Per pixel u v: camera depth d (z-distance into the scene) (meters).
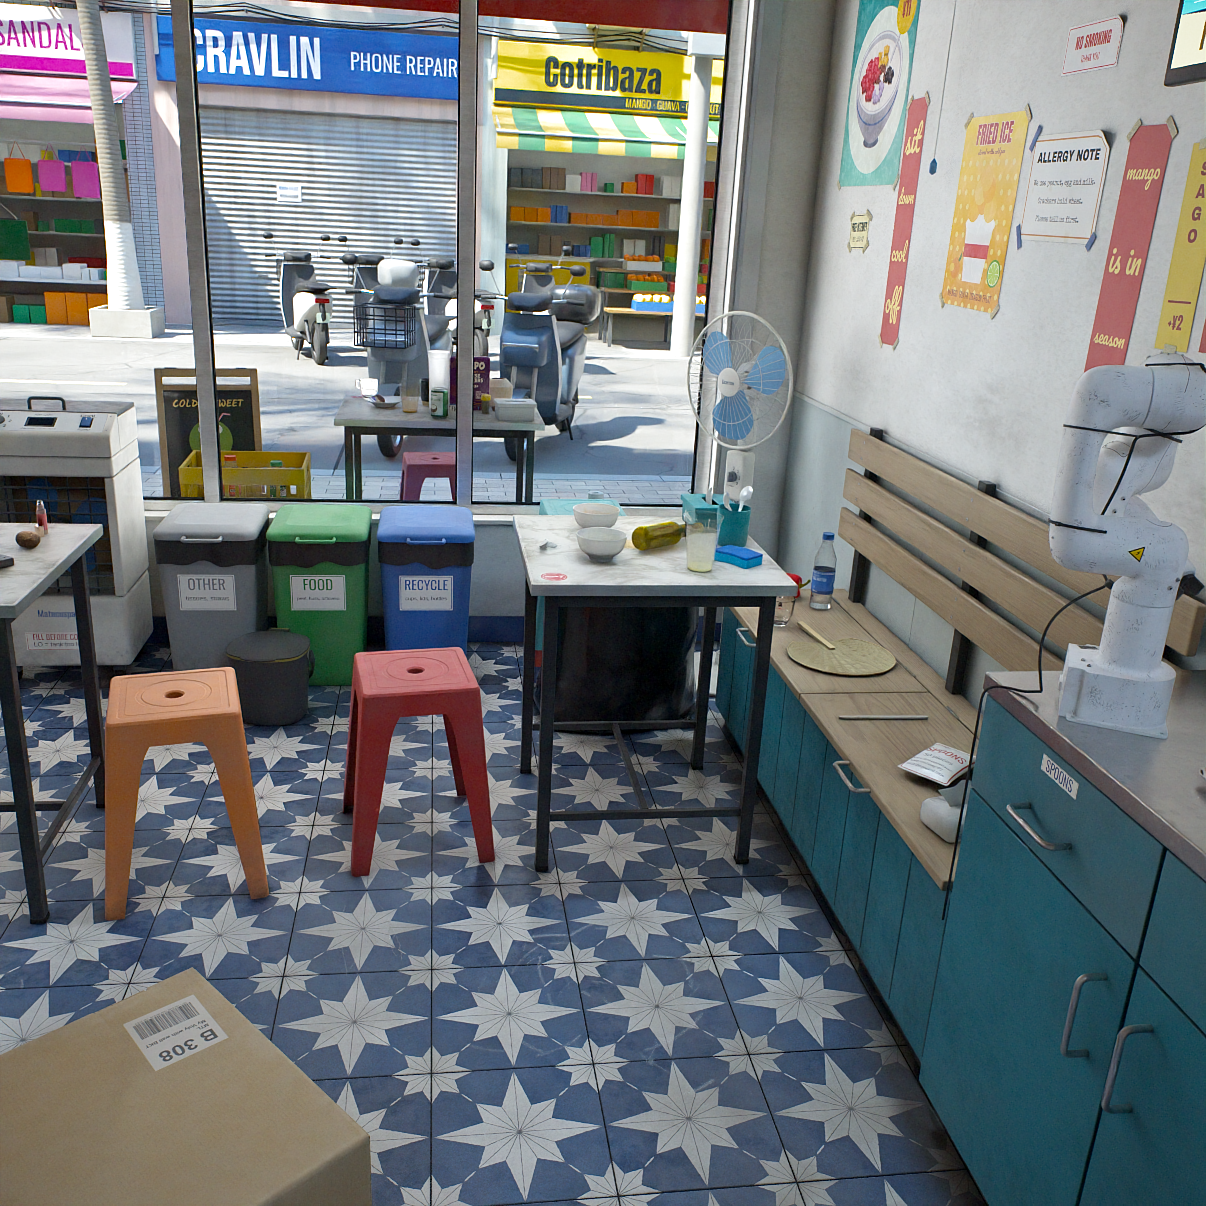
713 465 4.038
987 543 2.581
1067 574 2.160
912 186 2.990
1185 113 1.907
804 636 3.024
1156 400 1.437
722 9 5.133
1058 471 1.508
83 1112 1.575
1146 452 1.557
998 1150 1.683
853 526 3.260
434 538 3.519
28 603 2.199
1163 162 1.962
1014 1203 1.636
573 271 6.975
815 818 2.598
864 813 2.303
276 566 3.492
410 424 4.235
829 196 3.622
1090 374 1.467
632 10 5.083
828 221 3.631
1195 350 1.881
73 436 3.330
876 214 3.237
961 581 2.708
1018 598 2.340
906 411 3.031
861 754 2.352
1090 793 1.448
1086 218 2.193
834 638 3.021
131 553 3.580
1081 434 1.465
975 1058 1.754
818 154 3.710
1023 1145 1.612
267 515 3.699
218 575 3.473
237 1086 1.635
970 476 2.660
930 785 2.234
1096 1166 1.434
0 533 2.571
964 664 2.663
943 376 2.811
